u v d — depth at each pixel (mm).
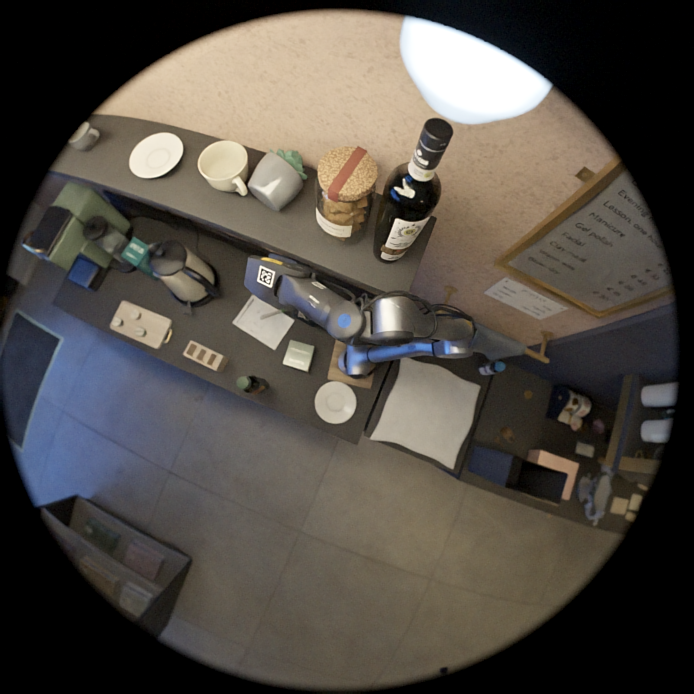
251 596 1676
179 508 1743
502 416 1029
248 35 325
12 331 1849
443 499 1830
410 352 714
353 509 1796
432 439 1001
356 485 1821
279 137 509
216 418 1845
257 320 1042
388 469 1845
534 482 906
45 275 1936
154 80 443
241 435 1836
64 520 1523
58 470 1725
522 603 1728
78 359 1855
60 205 810
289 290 537
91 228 842
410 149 433
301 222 536
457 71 155
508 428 1014
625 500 995
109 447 1776
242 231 528
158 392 1851
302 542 1749
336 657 1628
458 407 1022
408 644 1661
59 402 1800
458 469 993
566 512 982
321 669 1606
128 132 557
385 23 264
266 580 1699
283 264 539
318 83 378
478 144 377
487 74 149
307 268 563
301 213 539
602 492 932
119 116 565
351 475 1829
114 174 538
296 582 1706
